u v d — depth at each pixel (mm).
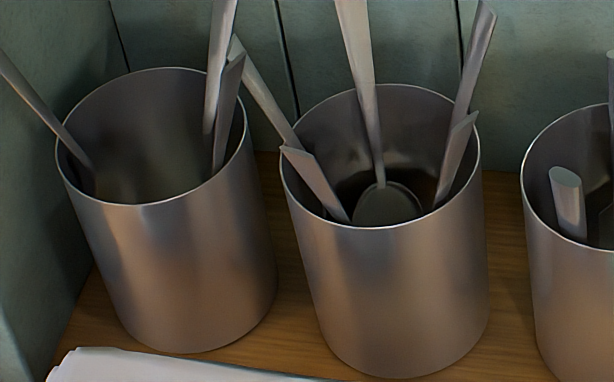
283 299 848
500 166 899
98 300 856
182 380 673
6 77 724
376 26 839
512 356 812
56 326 828
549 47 828
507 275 850
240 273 801
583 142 779
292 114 899
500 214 881
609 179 802
